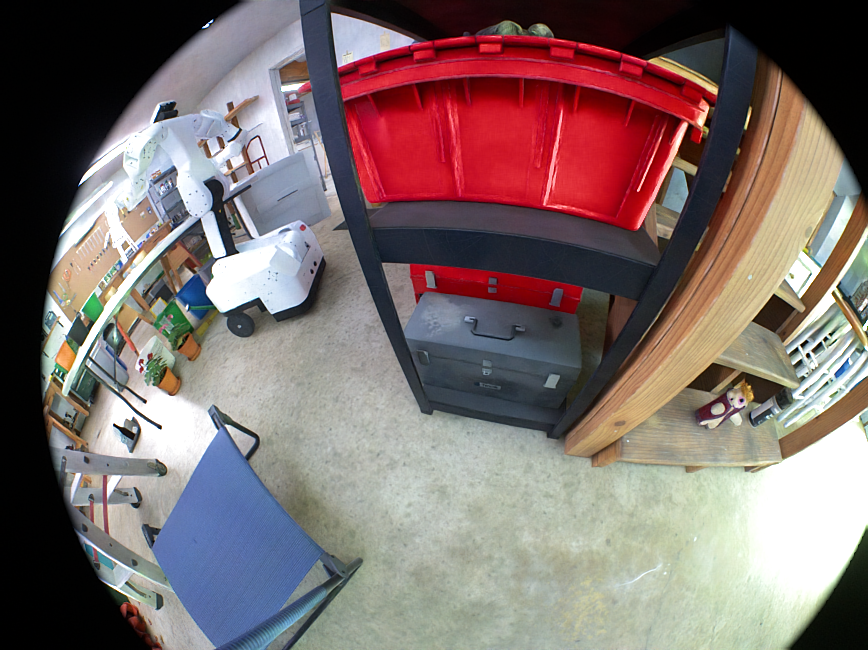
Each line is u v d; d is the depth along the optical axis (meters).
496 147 0.257
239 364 0.966
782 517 0.383
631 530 0.564
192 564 0.257
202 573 0.259
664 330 0.305
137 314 0.977
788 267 0.109
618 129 0.184
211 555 0.306
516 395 0.708
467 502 0.660
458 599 0.490
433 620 0.448
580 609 0.441
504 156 0.266
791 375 0.403
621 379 0.440
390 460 0.733
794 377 0.396
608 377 0.442
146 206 1.136
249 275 0.801
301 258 1.027
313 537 0.569
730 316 0.197
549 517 0.622
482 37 0.108
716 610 0.287
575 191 0.284
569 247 0.269
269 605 0.294
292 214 1.650
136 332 1.375
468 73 0.156
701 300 0.219
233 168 1.724
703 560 0.435
